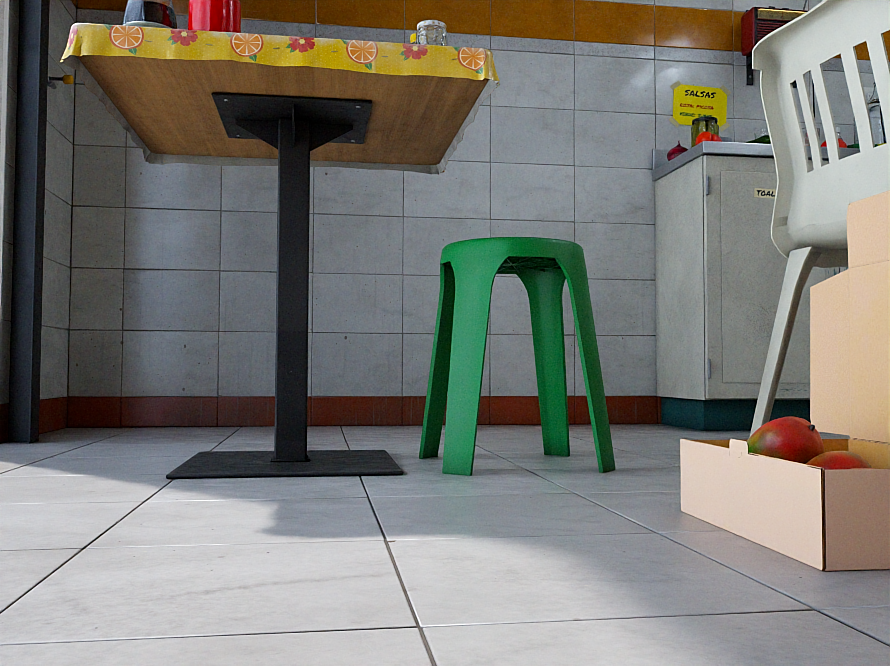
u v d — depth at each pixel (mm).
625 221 3066
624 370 3042
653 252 3078
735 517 1003
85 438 2328
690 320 2775
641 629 636
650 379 3055
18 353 2229
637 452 1997
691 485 1131
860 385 1175
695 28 3141
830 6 1397
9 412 2220
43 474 1542
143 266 2801
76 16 2810
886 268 1124
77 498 1261
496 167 3001
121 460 1782
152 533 997
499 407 2966
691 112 3121
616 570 822
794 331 2703
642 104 3096
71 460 1778
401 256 2935
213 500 1252
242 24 2885
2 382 2181
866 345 1164
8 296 2216
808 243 1615
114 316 2780
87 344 2764
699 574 807
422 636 623
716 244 2678
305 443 1698
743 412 2742
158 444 2156
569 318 3019
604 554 893
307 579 782
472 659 569
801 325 2708
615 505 1215
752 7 3072
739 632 630
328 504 1217
